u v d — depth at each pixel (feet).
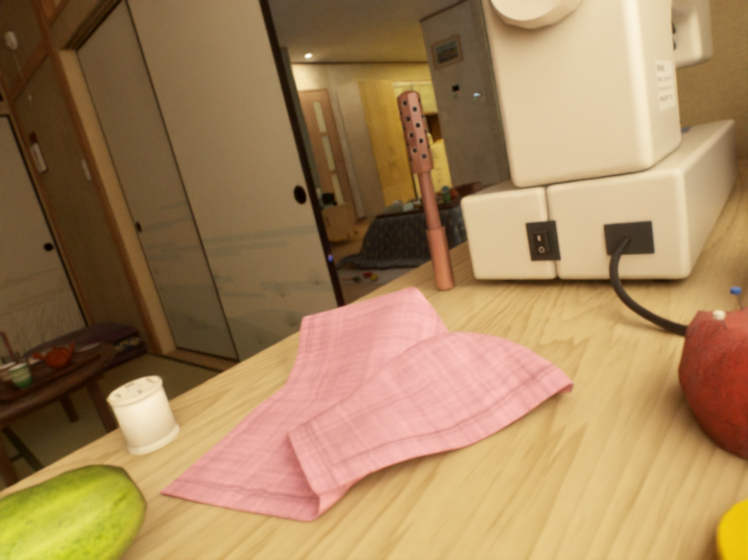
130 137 8.096
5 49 10.122
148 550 0.641
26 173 11.440
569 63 1.066
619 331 0.946
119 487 0.588
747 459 0.548
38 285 11.608
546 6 0.987
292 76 18.687
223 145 5.994
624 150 1.050
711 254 1.244
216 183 6.384
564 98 1.097
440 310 1.316
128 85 7.560
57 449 6.462
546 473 0.612
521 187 1.261
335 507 0.642
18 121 10.973
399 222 12.424
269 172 5.562
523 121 1.177
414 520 0.587
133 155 8.241
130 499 0.589
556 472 0.609
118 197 8.998
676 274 1.063
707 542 0.463
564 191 1.167
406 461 0.704
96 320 12.065
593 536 0.503
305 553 0.574
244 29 5.053
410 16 18.261
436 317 0.952
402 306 0.959
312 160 19.406
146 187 8.306
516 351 0.790
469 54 18.258
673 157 1.180
